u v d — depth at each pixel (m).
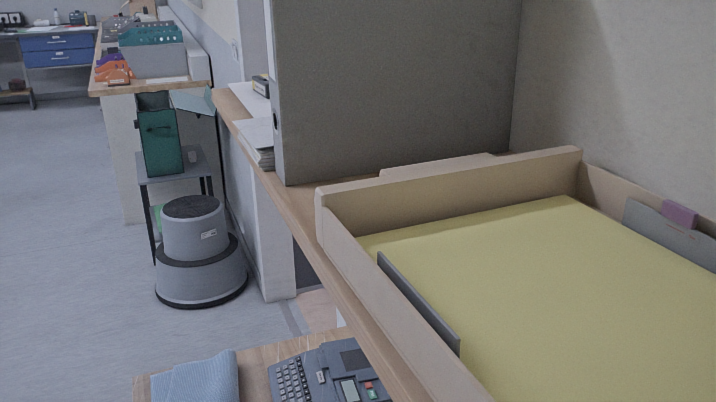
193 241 2.608
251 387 1.106
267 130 0.665
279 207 0.582
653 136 0.495
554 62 0.597
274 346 1.216
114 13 6.131
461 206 0.504
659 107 0.484
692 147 0.461
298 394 1.030
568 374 0.318
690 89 0.454
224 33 2.666
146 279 2.912
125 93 3.188
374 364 0.370
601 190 0.518
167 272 2.641
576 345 0.340
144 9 4.369
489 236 0.465
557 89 0.599
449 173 0.487
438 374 0.306
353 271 0.408
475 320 0.364
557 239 0.459
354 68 0.574
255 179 2.459
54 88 6.194
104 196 3.860
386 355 0.354
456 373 0.286
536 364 0.326
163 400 1.053
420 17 0.578
